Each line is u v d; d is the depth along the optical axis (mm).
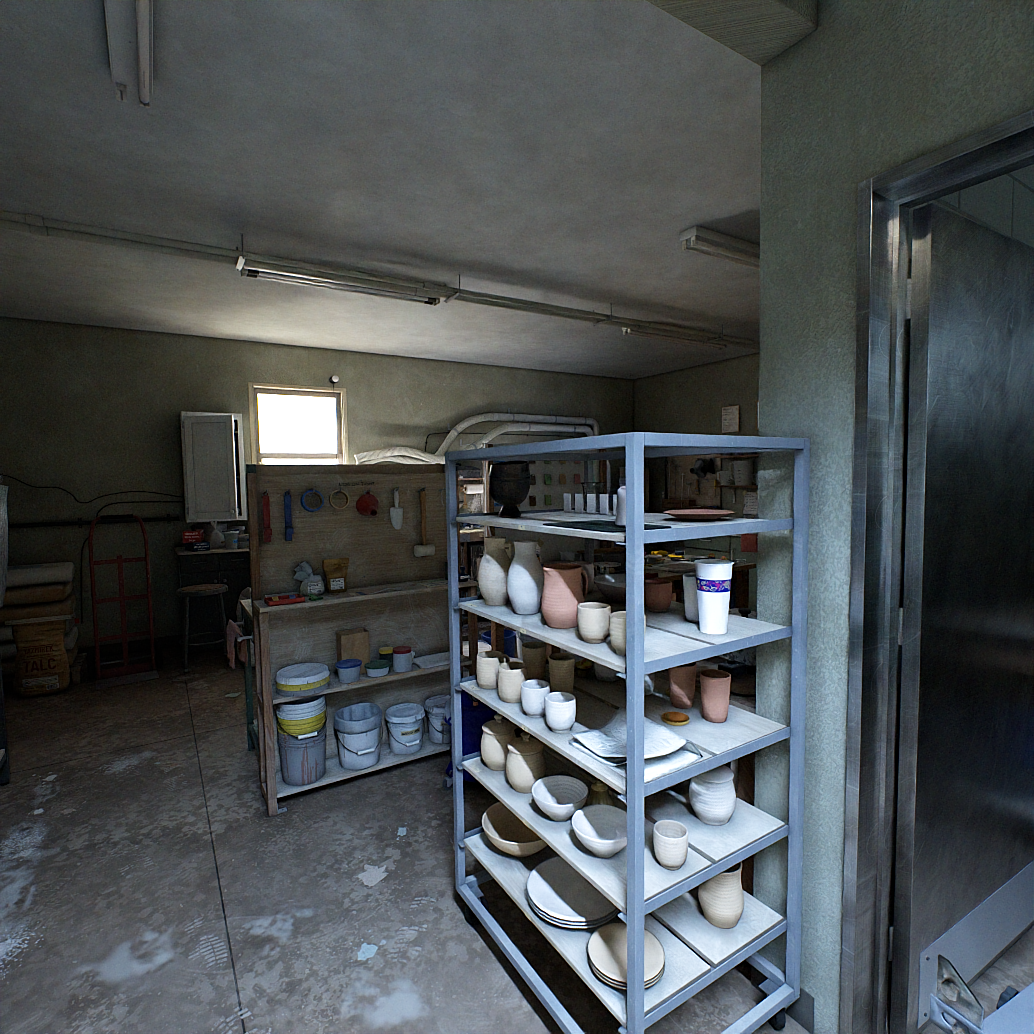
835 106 1308
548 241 3162
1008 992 765
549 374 7021
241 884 2050
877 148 1238
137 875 2103
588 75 1853
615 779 1201
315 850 2235
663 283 3885
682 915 1484
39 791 2691
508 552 3901
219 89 1887
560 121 2093
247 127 2094
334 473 2810
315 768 2570
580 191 2612
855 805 1332
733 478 6480
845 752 1361
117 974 1675
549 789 1556
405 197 2640
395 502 2863
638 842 1127
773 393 1475
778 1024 1455
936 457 1349
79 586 4691
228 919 1885
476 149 2264
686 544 6229
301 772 2537
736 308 4496
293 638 2684
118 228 2900
